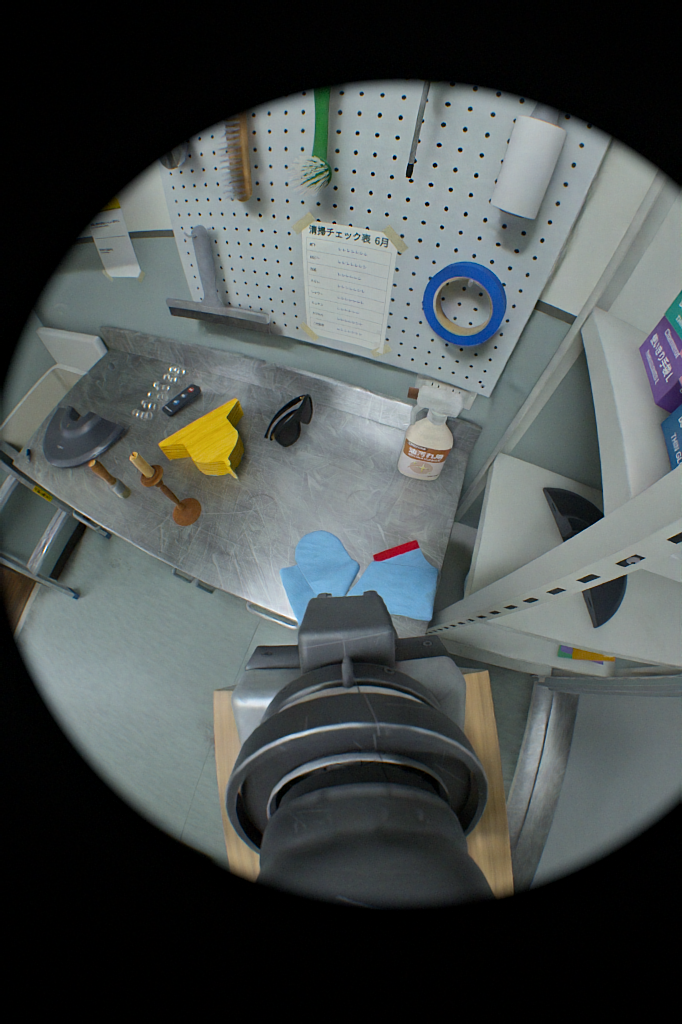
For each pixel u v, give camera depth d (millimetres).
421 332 476
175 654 1076
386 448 669
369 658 96
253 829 60
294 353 619
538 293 367
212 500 554
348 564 525
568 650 806
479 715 420
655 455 230
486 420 631
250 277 453
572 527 563
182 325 615
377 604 117
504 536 578
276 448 629
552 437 611
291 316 509
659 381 268
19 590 981
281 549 534
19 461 500
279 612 484
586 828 651
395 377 606
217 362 666
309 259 407
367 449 661
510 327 423
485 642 838
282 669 103
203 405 655
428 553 572
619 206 253
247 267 437
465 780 68
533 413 560
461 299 410
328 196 322
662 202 218
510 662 1167
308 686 79
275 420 640
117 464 552
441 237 342
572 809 758
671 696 642
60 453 516
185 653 1087
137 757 830
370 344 519
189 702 999
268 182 311
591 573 232
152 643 1073
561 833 725
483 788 64
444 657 113
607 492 233
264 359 655
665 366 261
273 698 84
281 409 638
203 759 902
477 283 349
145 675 1004
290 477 603
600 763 776
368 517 588
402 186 296
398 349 516
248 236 388
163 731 916
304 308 489
